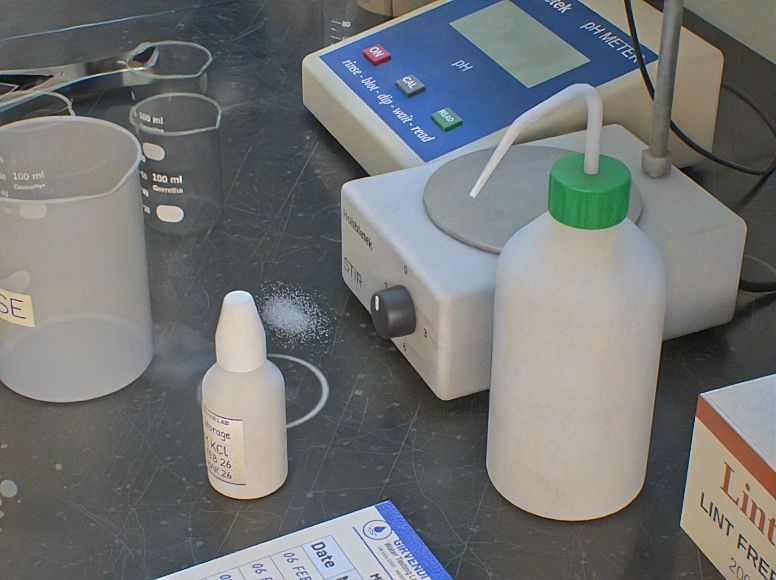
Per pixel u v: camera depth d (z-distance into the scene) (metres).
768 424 0.654
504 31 1.016
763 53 1.153
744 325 0.851
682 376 0.811
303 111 1.072
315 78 1.032
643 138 0.962
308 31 1.188
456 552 0.698
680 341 0.838
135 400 0.793
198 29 1.191
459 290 0.752
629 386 0.677
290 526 0.712
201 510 0.722
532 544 0.702
